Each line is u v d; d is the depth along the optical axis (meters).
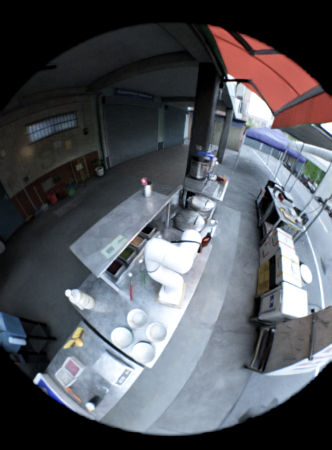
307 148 1.516
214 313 1.312
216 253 1.966
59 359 0.349
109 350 0.543
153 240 0.409
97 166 3.851
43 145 1.732
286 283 0.951
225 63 0.648
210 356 0.920
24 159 1.407
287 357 0.377
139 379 0.684
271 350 0.605
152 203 0.834
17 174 1.385
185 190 1.839
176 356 0.934
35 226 2.001
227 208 2.881
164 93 3.675
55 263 1.523
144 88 2.894
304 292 0.832
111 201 2.761
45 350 0.561
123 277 0.763
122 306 0.643
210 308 1.361
